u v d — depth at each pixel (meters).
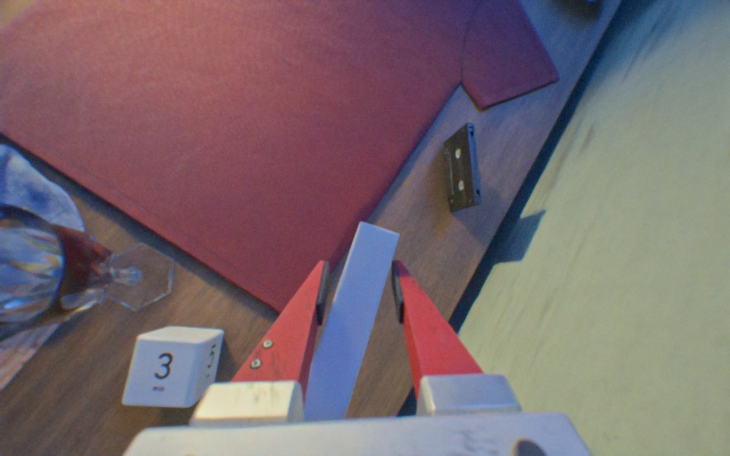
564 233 0.308
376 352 0.355
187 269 0.337
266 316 0.342
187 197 0.346
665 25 0.378
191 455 0.055
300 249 0.357
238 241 0.347
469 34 0.453
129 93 0.356
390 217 0.387
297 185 0.370
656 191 0.234
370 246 0.133
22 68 0.341
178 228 0.338
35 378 0.297
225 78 0.378
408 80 0.422
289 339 0.096
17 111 0.332
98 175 0.334
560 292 0.263
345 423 0.060
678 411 0.144
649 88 0.326
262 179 0.364
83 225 0.328
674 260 0.189
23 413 0.291
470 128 0.348
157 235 0.338
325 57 0.407
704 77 0.261
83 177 0.331
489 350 0.303
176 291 0.332
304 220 0.364
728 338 0.143
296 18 0.410
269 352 0.091
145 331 0.320
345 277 0.128
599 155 0.335
